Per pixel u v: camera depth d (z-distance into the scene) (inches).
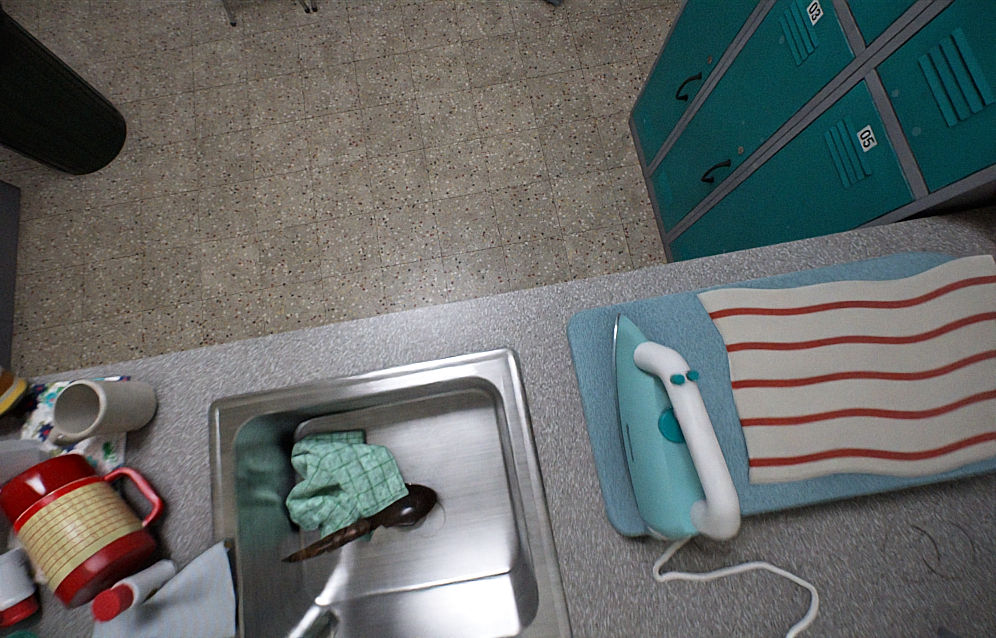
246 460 26.82
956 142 24.44
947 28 23.90
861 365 22.18
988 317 22.41
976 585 22.87
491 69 72.08
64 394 23.39
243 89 73.25
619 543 23.99
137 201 69.70
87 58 75.91
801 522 23.83
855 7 28.81
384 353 26.74
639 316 23.20
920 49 25.41
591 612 23.35
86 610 24.40
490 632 23.63
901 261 23.24
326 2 76.29
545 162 68.19
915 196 27.16
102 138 67.86
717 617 23.06
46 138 61.72
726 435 21.78
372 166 69.27
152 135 72.13
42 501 21.81
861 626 22.70
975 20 22.62
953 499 23.76
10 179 71.51
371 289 65.01
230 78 73.82
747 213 43.45
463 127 70.04
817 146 33.74
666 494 18.72
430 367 26.29
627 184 66.82
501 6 74.60
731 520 16.10
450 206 67.28
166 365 27.15
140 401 25.23
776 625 22.87
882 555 23.34
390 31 74.47
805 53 33.30
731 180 45.05
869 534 23.57
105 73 75.10
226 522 24.98
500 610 25.56
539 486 24.63
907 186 27.54
